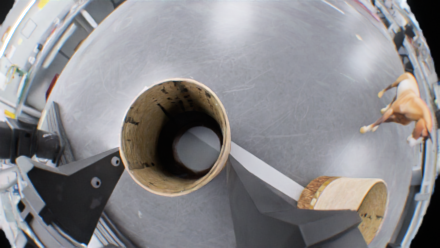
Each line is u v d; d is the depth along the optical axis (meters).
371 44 0.188
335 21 0.215
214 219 0.153
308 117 0.169
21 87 0.473
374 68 0.170
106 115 0.209
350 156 0.145
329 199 0.088
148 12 0.279
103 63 0.248
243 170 0.075
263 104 0.181
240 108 0.184
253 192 0.055
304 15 0.223
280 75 0.189
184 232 0.152
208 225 0.152
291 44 0.202
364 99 0.161
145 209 0.164
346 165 0.144
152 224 0.158
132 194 0.171
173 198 0.165
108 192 0.072
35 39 0.559
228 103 0.187
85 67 0.261
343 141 0.153
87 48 0.289
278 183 0.155
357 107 0.160
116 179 0.081
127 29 0.270
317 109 0.170
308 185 0.140
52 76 1.210
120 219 0.162
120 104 0.209
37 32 0.526
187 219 0.156
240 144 0.173
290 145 0.164
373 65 0.172
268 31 0.214
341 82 0.175
